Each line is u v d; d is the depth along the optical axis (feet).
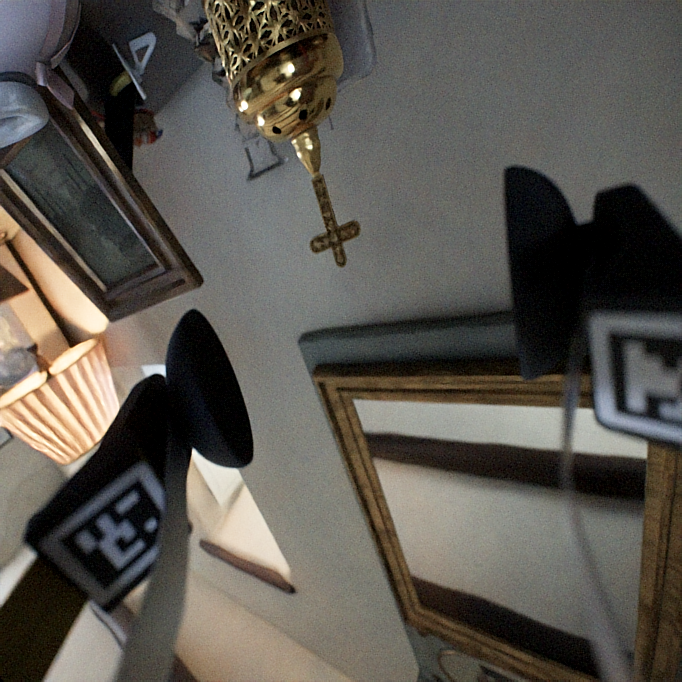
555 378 1.279
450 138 1.268
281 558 4.893
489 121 1.182
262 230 1.964
